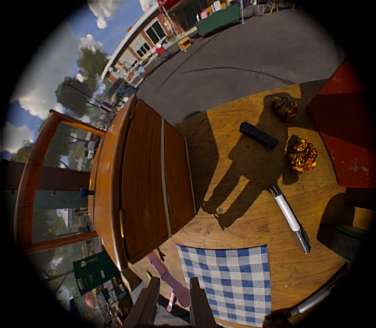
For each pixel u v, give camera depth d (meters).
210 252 0.126
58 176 0.199
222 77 1.095
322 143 0.070
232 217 0.129
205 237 0.140
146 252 0.052
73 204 0.514
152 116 0.108
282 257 0.069
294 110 0.084
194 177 0.179
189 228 0.159
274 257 0.075
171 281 0.058
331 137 0.053
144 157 0.084
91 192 0.090
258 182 0.121
